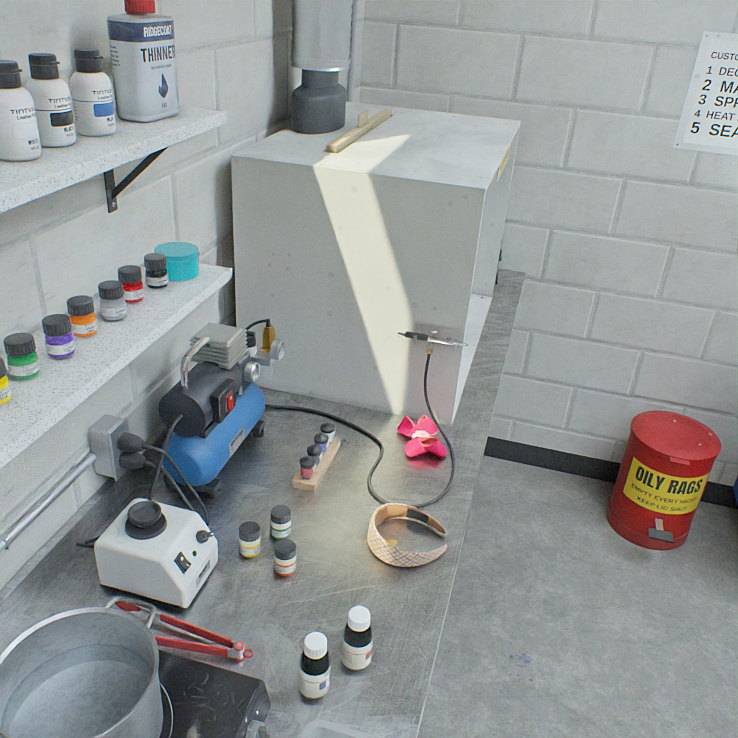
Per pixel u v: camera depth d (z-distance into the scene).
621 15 2.165
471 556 2.511
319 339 1.661
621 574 2.477
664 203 2.379
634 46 2.194
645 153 2.324
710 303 2.488
